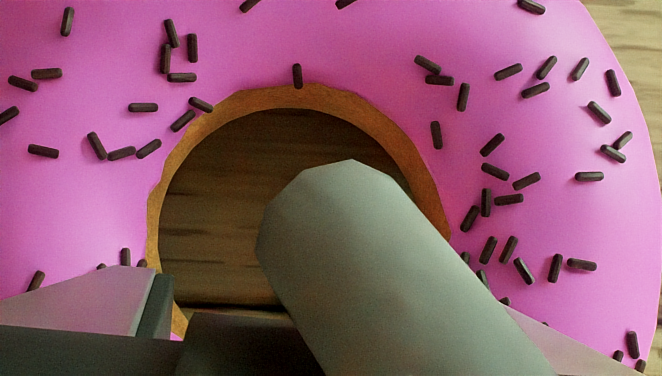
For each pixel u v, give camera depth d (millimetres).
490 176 158
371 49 159
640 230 159
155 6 154
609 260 157
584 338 155
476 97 158
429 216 167
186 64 157
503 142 158
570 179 157
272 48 159
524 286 155
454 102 159
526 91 156
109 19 154
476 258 158
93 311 105
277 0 157
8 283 148
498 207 158
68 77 152
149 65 155
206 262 186
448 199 161
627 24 197
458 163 160
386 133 169
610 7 197
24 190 150
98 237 153
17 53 153
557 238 156
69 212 151
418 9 158
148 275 117
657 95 196
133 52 154
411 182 172
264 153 189
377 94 162
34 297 107
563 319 155
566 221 156
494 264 156
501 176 156
